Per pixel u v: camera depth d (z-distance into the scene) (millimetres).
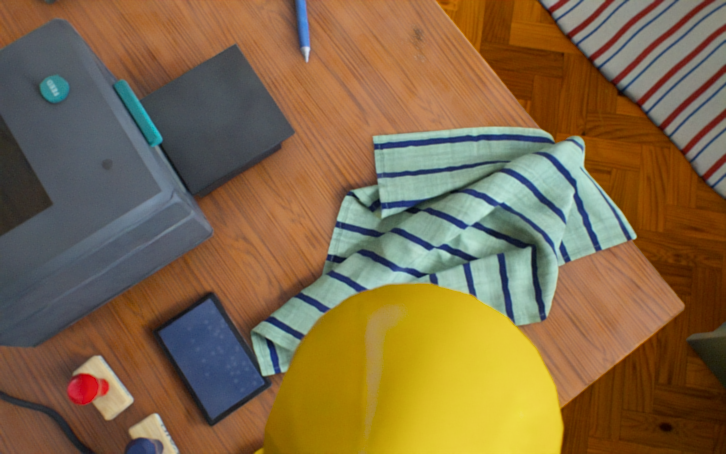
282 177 624
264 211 617
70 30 496
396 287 268
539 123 1431
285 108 636
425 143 630
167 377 588
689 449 1309
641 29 1463
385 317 241
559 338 599
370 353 224
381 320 239
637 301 606
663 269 1375
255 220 616
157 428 565
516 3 1482
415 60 647
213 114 599
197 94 602
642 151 1422
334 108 637
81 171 471
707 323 1355
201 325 585
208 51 646
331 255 609
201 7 655
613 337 600
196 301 592
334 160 627
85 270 496
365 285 585
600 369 594
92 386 529
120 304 600
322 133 632
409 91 641
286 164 626
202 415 583
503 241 613
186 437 579
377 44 650
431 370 218
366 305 258
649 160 1418
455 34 653
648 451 1307
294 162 627
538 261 603
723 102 1437
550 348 597
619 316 603
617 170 1413
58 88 479
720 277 1373
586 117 1434
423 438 203
